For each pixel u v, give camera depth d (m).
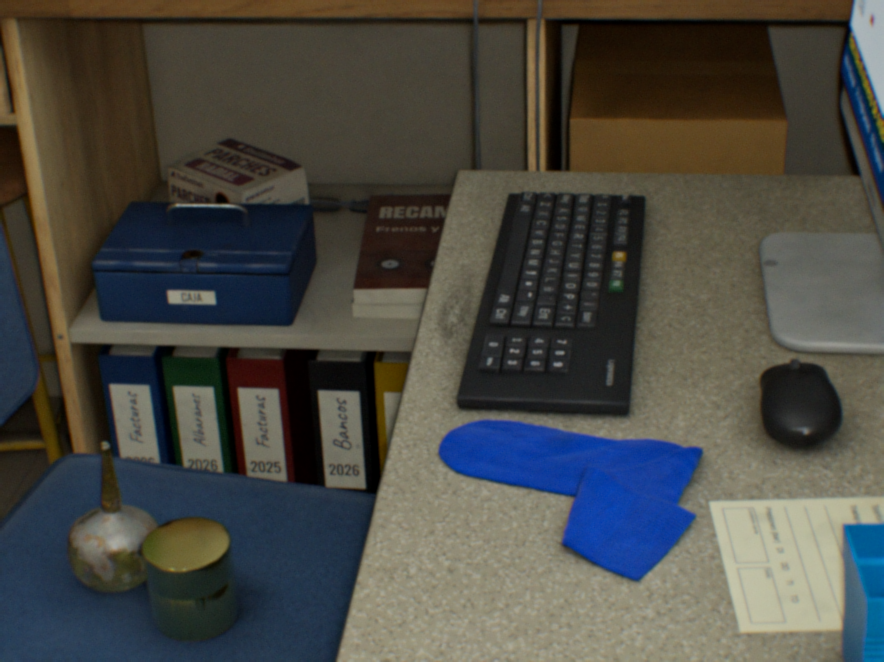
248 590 1.552
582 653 1.043
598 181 1.694
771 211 1.617
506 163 2.330
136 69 2.265
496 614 1.081
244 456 2.107
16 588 1.562
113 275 1.985
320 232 2.230
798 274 1.472
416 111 2.306
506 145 2.316
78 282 2.045
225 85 2.318
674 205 1.636
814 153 2.271
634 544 1.138
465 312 1.452
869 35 1.456
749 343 1.387
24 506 1.693
